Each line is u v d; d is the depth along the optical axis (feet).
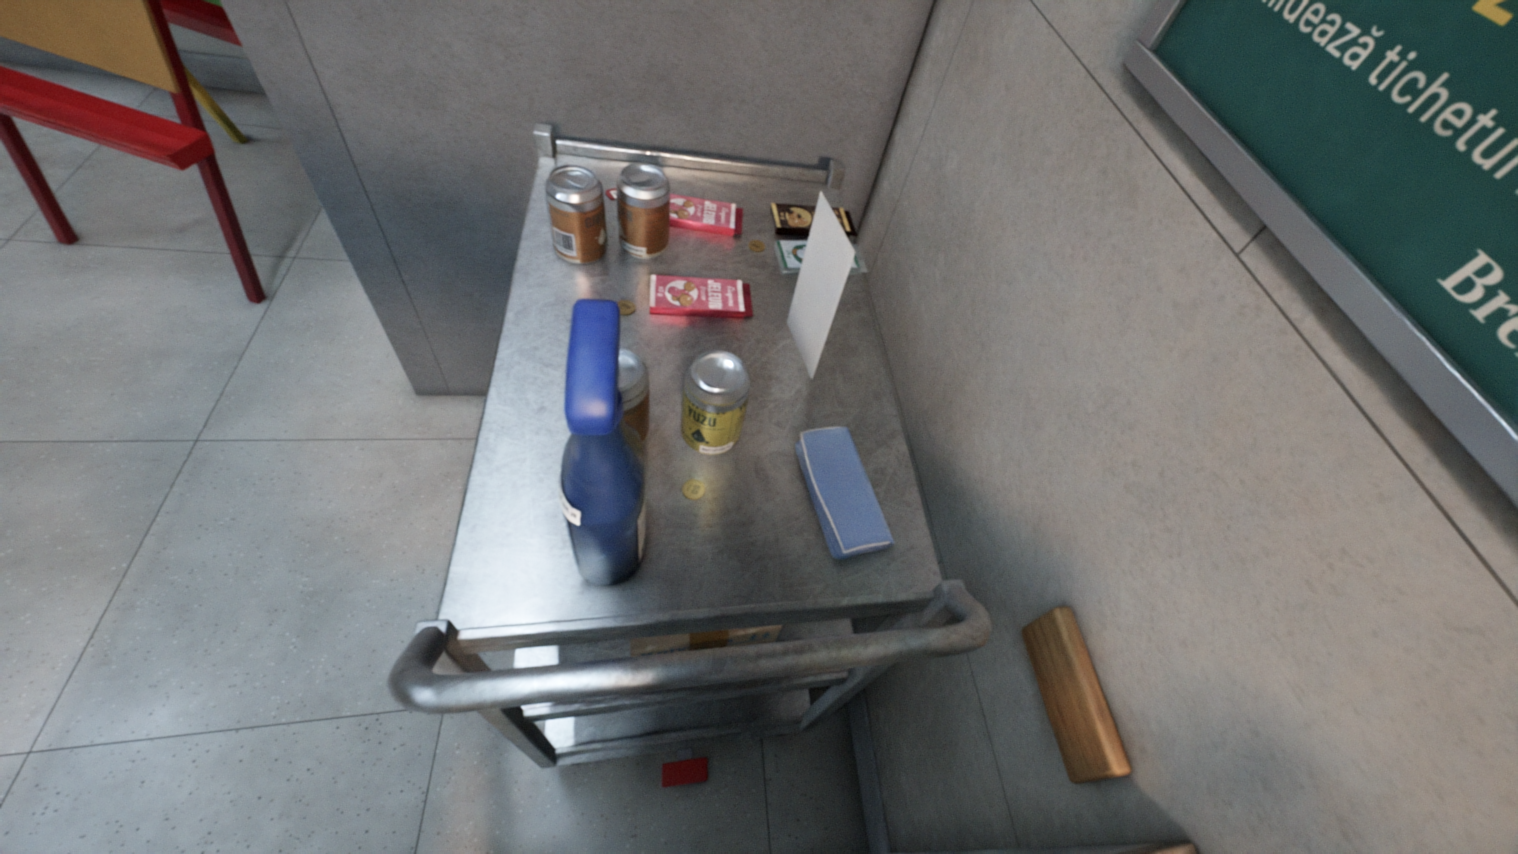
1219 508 1.533
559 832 3.557
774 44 3.224
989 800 2.547
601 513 1.494
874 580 2.058
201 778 3.349
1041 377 2.252
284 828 3.305
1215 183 1.560
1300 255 1.320
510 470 1.998
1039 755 2.225
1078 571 2.037
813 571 2.027
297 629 3.860
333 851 3.295
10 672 3.431
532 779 3.676
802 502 2.174
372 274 3.997
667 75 3.268
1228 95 1.524
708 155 3.680
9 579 3.680
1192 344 1.618
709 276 2.760
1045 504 2.216
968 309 2.790
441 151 3.412
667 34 3.105
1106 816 1.893
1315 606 1.307
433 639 1.516
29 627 3.567
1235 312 1.499
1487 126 1.045
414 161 3.434
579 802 3.661
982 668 2.619
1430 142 1.122
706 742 3.638
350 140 3.288
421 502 4.504
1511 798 1.004
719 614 1.811
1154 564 1.729
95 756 3.306
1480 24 1.056
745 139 3.634
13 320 4.624
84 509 3.988
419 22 2.898
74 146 5.739
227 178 5.928
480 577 1.782
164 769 3.337
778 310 2.730
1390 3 1.188
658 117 3.445
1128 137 1.853
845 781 4.046
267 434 4.546
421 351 4.620
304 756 3.502
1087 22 2.041
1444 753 1.090
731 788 3.878
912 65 3.463
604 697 2.630
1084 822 1.989
